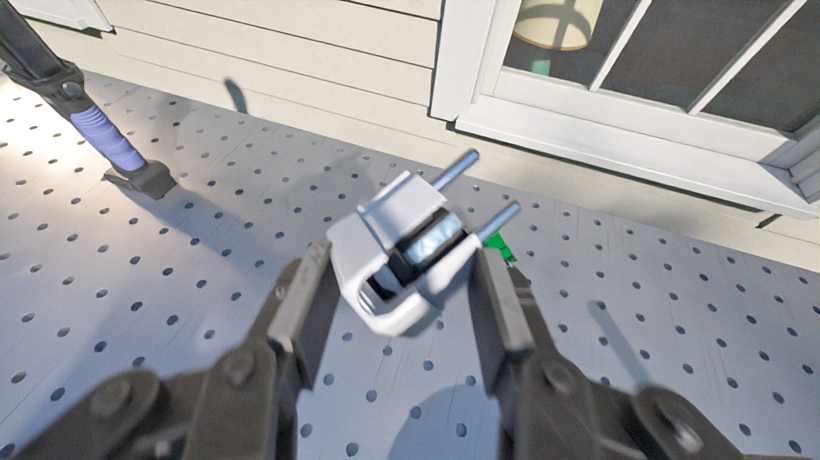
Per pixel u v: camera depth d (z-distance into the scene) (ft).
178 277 1.268
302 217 1.487
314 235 1.433
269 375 0.179
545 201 1.663
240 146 1.738
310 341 0.233
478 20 1.955
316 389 1.070
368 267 0.227
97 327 1.135
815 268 2.681
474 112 2.564
